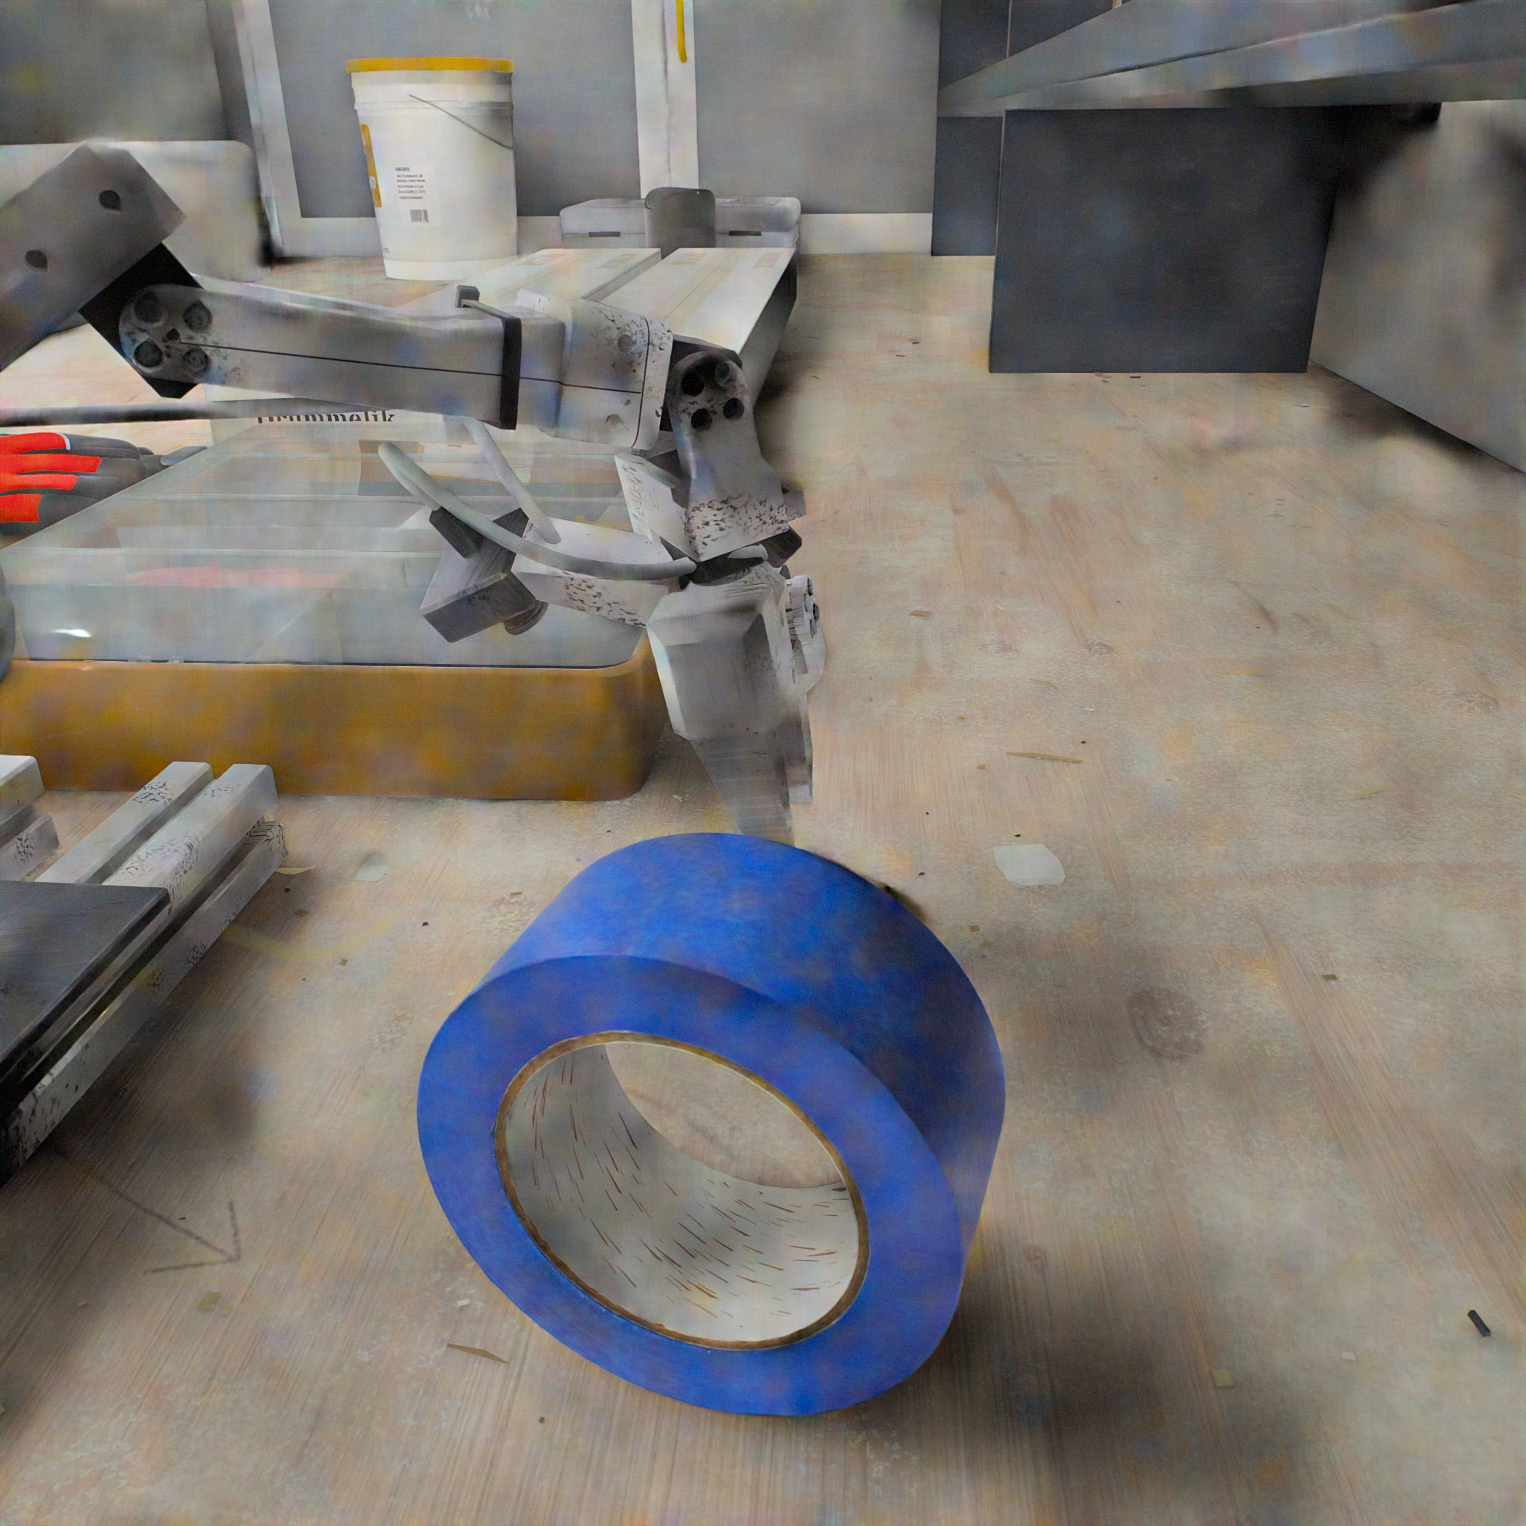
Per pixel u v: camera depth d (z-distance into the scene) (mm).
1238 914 467
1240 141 1362
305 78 2795
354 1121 375
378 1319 312
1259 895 478
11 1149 352
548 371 340
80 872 422
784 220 2428
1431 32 337
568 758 536
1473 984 428
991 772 571
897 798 550
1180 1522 265
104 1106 382
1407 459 1085
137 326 294
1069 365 1470
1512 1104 375
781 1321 276
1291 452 1113
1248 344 1448
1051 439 1169
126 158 285
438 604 408
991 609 762
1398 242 1301
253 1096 385
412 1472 276
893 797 551
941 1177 239
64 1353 304
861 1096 237
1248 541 880
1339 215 1464
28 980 358
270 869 494
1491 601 765
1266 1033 406
